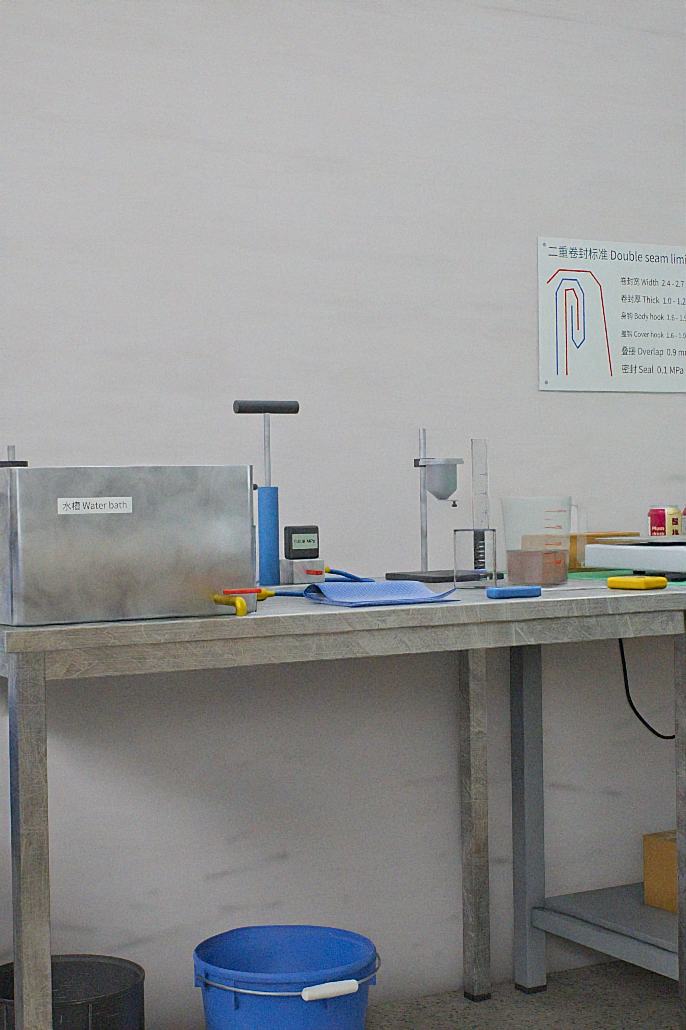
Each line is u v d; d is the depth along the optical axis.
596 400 3.396
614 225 3.416
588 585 2.766
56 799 2.853
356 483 3.130
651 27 3.459
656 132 3.466
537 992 3.222
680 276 3.492
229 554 2.257
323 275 3.094
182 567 2.224
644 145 3.452
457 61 3.232
